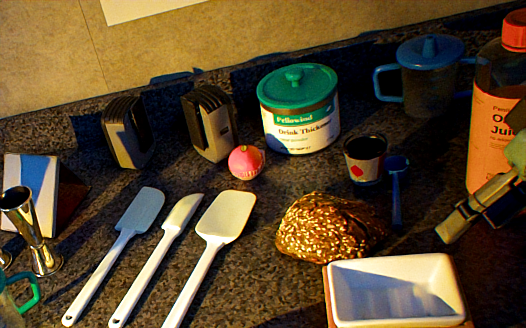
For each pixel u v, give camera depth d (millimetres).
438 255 654
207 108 877
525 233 699
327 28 934
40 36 983
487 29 894
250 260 792
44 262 874
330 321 651
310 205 774
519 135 442
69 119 1056
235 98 1002
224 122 898
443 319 601
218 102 881
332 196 785
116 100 956
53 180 919
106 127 945
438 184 787
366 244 732
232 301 755
